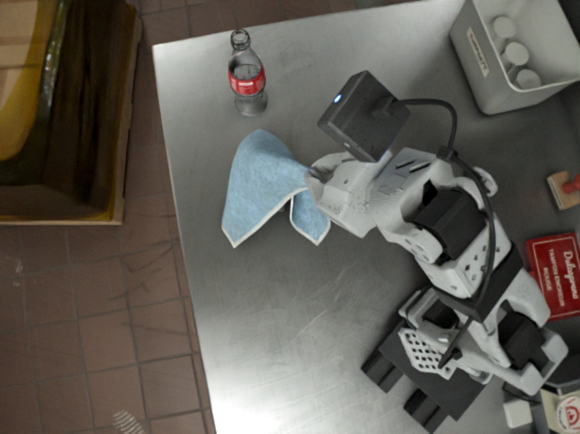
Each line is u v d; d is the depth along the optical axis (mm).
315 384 552
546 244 578
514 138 624
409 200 251
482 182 236
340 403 548
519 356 283
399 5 663
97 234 1483
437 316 399
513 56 613
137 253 1473
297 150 612
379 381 522
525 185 610
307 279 578
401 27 655
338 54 643
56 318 1424
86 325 1422
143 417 1370
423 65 643
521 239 595
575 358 545
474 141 621
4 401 1365
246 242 586
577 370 498
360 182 282
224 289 573
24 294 1437
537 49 610
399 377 516
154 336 1422
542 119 631
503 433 543
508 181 611
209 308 568
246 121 619
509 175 612
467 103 633
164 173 1529
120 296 1443
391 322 569
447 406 505
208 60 637
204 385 1395
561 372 508
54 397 1374
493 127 626
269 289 575
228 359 556
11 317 1420
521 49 616
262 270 579
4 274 1448
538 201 606
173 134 613
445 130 623
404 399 551
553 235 597
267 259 582
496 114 630
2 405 1362
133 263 1466
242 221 551
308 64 639
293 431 540
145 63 1612
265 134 508
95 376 1391
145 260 1469
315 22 653
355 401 549
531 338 284
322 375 555
